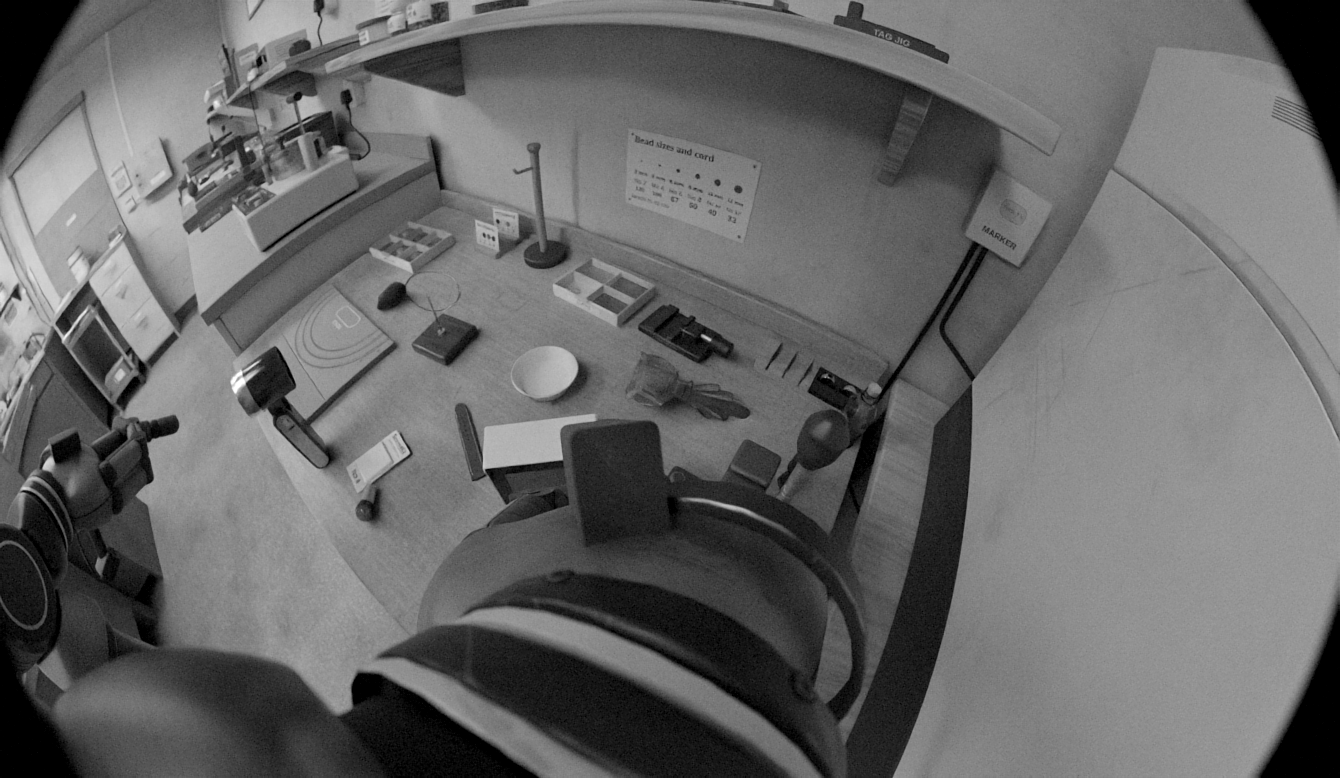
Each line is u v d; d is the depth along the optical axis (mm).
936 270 430
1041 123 127
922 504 401
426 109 666
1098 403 165
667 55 410
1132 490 112
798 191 467
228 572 831
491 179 732
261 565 894
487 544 74
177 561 757
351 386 481
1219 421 58
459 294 610
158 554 727
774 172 465
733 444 477
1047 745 81
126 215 803
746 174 486
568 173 632
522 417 477
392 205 711
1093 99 172
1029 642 140
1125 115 153
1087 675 86
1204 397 71
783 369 528
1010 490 241
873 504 415
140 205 895
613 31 410
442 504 397
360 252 696
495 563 66
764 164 465
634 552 57
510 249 699
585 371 528
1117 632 82
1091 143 205
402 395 480
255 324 524
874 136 365
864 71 317
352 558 341
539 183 568
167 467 977
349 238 654
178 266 1433
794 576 66
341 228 624
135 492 116
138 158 683
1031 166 274
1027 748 91
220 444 1131
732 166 487
